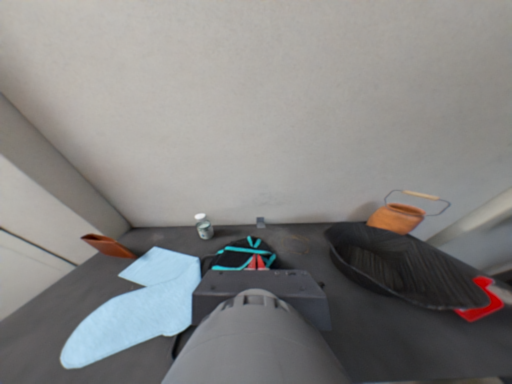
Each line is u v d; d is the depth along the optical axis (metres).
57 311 0.205
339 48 0.192
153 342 0.170
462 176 0.349
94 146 0.271
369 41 0.189
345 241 0.322
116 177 0.320
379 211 0.355
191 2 0.163
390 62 0.203
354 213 0.433
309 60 0.199
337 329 0.180
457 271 0.192
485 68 0.211
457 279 0.186
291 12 0.170
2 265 0.416
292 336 0.057
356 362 0.152
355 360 0.153
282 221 0.450
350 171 0.328
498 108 0.248
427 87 0.225
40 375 0.146
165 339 0.173
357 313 0.196
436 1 0.168
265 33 0.181
